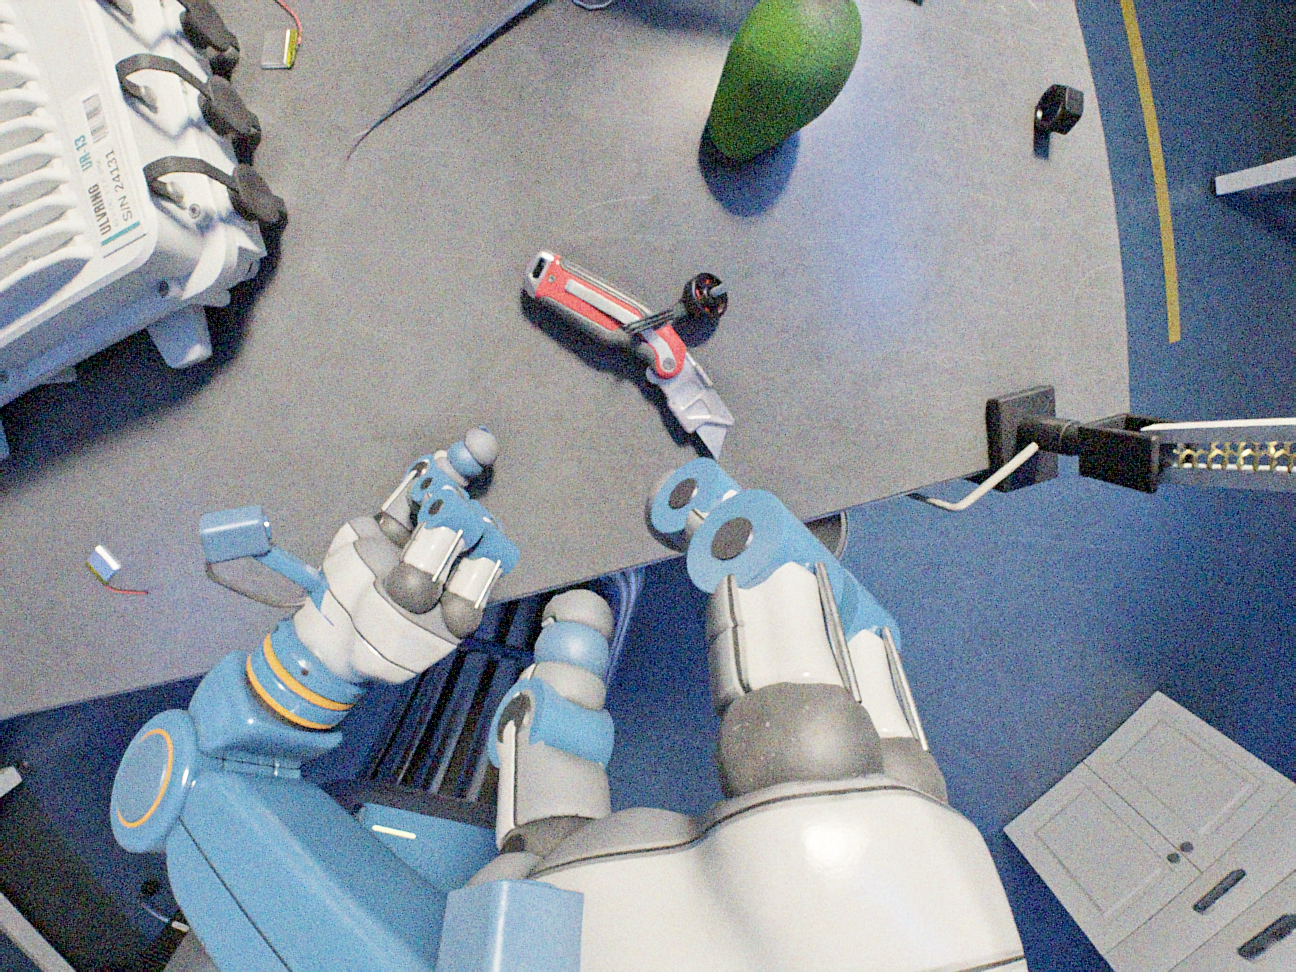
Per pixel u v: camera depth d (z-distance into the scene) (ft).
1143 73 3.284
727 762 0.222
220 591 1.083
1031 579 4.410
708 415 1.009
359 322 0.962
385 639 0.691
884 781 0.193
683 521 0.361
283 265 0.923
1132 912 3.708
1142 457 0.738
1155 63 3.262
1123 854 4.123
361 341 0.972
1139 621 4.656
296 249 0.917
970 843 0.200
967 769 4.956
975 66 0.897
